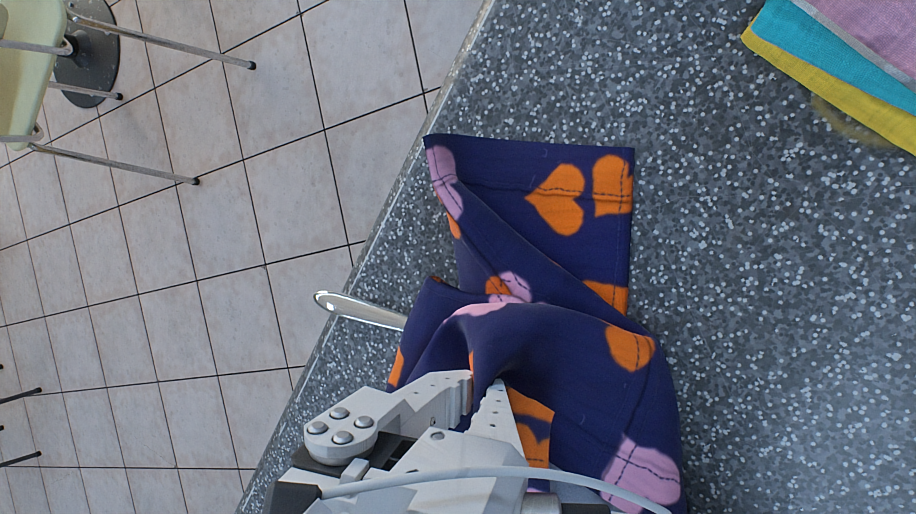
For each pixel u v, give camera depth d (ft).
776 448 0.758
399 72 4.190
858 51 0.630
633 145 0.794
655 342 0.770
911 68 0.592
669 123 0.769
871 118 0.654
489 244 0.821
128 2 5.452
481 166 0.887
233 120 5.012
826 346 0.717
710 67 0.737
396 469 0.492
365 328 1.049
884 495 0.708
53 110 6.232
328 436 0.521
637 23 0.771
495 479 0.481
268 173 4.901
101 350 6.382
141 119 5.576
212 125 5.139
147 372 6.042
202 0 5.004
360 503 0.470
